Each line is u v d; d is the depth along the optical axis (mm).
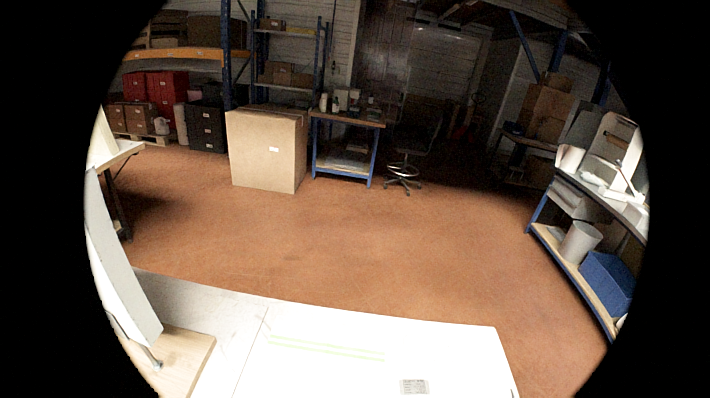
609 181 2194
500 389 518
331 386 487
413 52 6495
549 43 5487
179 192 2437
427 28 6160
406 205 2952
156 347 447
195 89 3599
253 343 535
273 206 2502
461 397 498
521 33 3335
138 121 3194
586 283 1911
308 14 3338
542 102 3356
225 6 2419
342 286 1775
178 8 3232
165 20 2777
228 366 476
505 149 5892
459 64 6570
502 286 2008
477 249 2410
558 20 3166
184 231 1968
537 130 3560
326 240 2180
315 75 3237
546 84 3329
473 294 1891
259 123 2370
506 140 5784
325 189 2981
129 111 3111
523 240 2680
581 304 1914
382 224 2529
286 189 2733
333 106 2716
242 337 538
